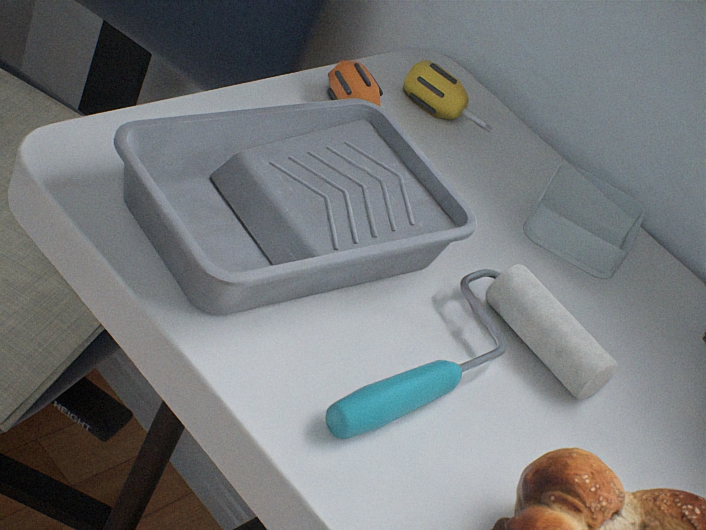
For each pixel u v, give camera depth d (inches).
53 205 31.22
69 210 31.15
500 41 43.52
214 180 33.78
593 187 41.16
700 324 37.61
